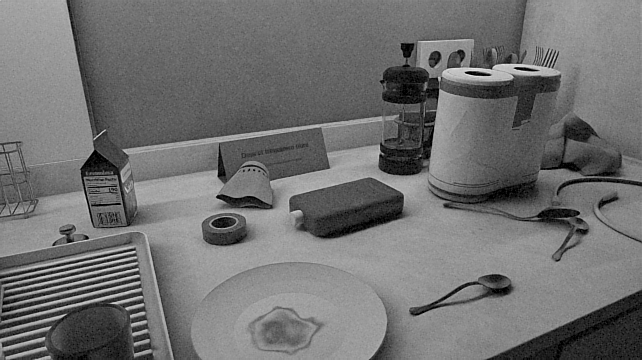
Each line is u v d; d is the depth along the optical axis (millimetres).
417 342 419
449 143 685
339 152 965
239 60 825
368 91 968
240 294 474
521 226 637
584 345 518
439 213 680
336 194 666
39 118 703
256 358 395
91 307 363
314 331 426
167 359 388
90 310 363
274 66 858
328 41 888
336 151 963
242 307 461
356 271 534
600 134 961
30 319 437
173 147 811
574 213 640
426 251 575
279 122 903
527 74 679
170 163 818
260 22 818
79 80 709
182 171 832
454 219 660
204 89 816
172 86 790
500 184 721
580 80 982
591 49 947
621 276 516
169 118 807
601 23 917
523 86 656
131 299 464
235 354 397
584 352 525
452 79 653
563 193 747
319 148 864
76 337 360
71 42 687
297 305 465
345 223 622
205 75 808
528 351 425
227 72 823
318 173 846
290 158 835
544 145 738
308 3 844
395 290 497
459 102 652
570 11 975
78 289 481
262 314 452
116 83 749
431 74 1004
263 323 438
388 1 914
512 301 476
